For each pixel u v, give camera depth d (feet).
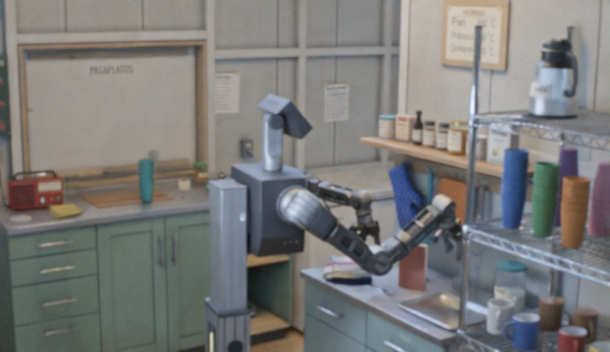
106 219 13.719
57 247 13.417
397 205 11.645
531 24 9.541
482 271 10.638
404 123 11.039
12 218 13.330
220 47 16.647
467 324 9.256
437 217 9.489
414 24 11.240
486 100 10.275
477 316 9.632
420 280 10.492
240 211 9.222
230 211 9.176
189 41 16.064
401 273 10.616
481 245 10.626
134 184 16.035
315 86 18.005
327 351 11.036
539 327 8.934
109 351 14.239
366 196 10.393
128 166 16.177
